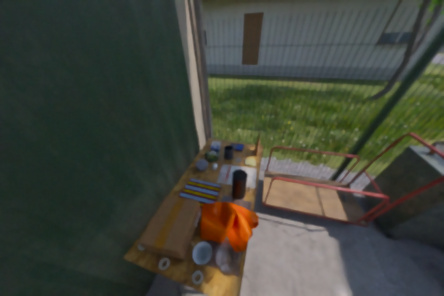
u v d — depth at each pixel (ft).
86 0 1.587
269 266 4.190
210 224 2.392
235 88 19.264
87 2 1.598
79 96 1.679
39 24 1.315
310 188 5.574
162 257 2.261
